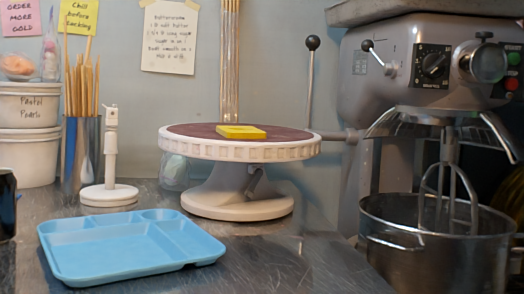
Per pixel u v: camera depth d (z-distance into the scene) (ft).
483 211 3.834
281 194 3.543
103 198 3.330
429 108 3.265
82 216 3.114
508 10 3.230
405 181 4.279
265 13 4.698
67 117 3.592
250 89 4.734
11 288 2.076
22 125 3.676
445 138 3.408
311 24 4.785
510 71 3.224
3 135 3.619
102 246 2.594
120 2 4.460
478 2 3.178
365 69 3.891
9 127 3.656
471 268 3.082
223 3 4.435
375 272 2.464
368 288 2.270
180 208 3.414
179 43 4.575
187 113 4.648
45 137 3.777
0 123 3.656
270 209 3.223
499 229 3.659
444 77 3.146
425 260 3.115
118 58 4.497
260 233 2.971
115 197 3.357
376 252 3.351
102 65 4.478
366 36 3.911
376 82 3.684
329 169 4.942
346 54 4.382
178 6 4.546
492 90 3.239
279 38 4.742
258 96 4.753
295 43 4.773
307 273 2.405
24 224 2.901
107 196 3.353
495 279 3.163
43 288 2.092
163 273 2.313
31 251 2.494
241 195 3.318
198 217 3.227
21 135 3.649
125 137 4.567
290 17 4.743
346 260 2.605
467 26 3.182
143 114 4.578
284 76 4.782
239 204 3.272
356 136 4.297
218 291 2.155
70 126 3.591
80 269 2.288
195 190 3.487
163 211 3.127
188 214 3.282
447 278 3.087
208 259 2.374
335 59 4.857
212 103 4.682
